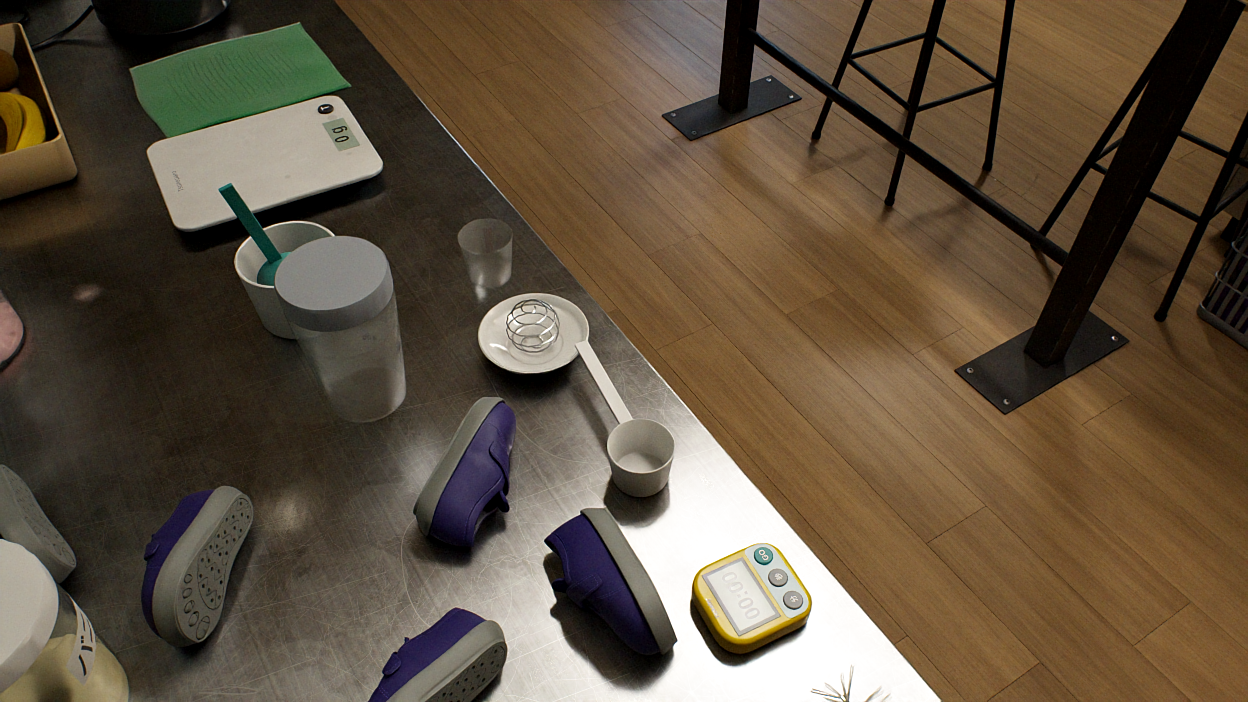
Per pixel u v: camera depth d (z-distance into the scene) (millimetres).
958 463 1839
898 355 2028
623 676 667
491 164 2467
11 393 836
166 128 1099
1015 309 2124
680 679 666
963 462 1841
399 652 637
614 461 742
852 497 1785
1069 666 1567
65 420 816
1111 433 1892
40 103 1130
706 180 2429
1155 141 1583
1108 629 1611
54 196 1019
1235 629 1614
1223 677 1557
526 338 878
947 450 1860
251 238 871
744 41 2470
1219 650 1588
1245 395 1961
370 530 745
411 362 864
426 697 603
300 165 1029
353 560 727
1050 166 2478
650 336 2060
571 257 2228
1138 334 2075
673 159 2487
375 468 785
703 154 2503
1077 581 1671
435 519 717
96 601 703
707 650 681
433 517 717
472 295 923
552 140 2540
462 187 1035
